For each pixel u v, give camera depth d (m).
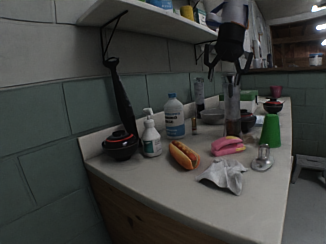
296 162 1.468
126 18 0.543
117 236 0.602
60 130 0.520
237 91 0.544
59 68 0.498
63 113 0.525
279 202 0.269
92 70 0.593
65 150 0.536
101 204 0.595
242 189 0.335
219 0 1.114
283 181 0.327
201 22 0.880
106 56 0.635
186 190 0.365
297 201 1.229
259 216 0.249
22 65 0.405
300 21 3.737
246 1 0.361
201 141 0.656
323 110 1.413
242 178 0.375
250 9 2.682
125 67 0.707
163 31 0.761
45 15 0.431
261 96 1.799
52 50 0.470
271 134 0.501
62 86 0.516
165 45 0.892
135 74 0.757
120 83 0.611
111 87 0.664
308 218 1.033
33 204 0.448
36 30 0.419
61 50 0.493
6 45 0.366
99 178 0.523
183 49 1.023
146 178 0.435
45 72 0.463
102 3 0.400
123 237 0.557
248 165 0.428
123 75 0.708
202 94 1.011
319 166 1.299
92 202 0.624
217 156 0.511
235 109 0.559
